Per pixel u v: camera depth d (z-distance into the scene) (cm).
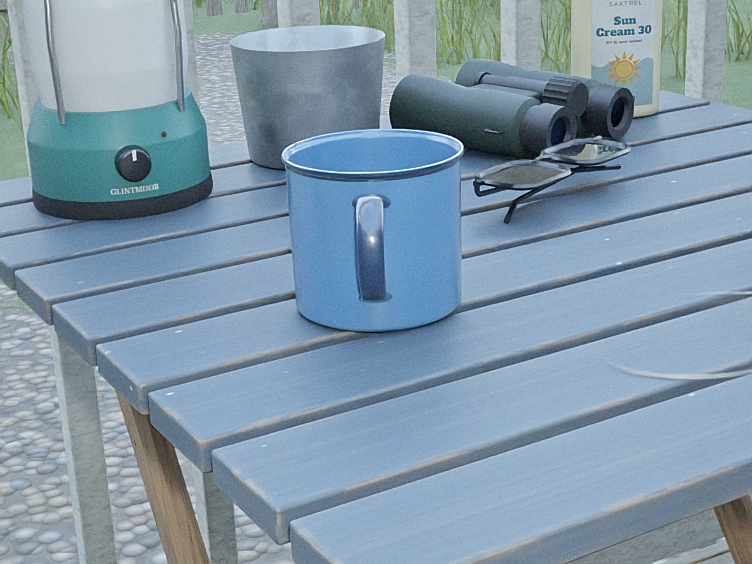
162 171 83.7
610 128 96.2
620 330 63.7
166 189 84.2
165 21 82.5
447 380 59.1
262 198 86.8
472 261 73.1
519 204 83.1
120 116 82.2
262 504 48.9
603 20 101.1
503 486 48.9
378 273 59.2
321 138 67.8
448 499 48.1
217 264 74.7
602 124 96.0
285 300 69.6
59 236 80.6
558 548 46.1
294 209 63.7
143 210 83.6
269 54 89.7
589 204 82.5
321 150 67.8
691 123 101.9
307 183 62.1
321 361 60.6
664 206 81.8
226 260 75.1
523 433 53.1
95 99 82.0
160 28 82.2
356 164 69.0
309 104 90.7
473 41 510.3
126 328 65.6
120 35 80.8
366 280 59.5
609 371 58.3
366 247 58.6
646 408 54.6
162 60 82.8
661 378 57.4
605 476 49.3
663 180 87.0
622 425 53.2
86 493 122.4
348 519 47.0
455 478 49.6
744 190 84.9
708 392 55.8
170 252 76.7
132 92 82.3
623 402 55.5
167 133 83.5
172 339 63.9
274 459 51.6
